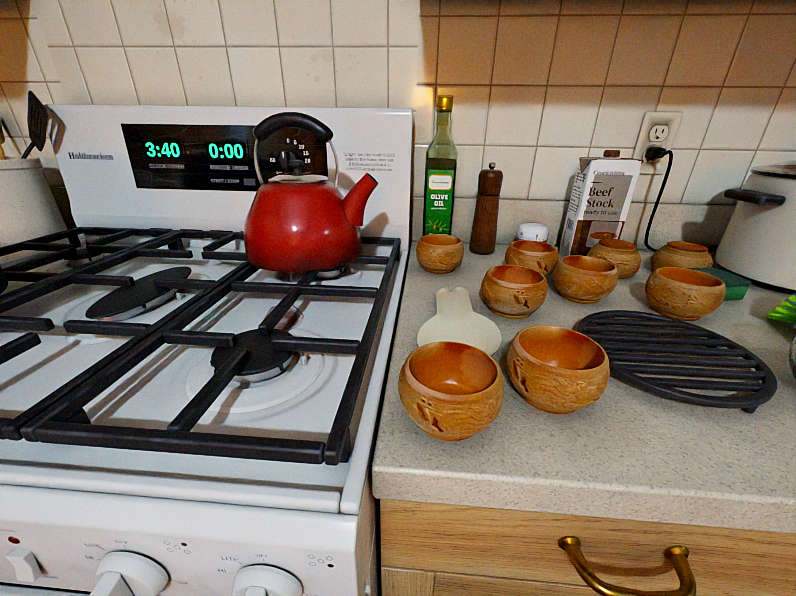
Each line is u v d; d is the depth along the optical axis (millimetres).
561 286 522
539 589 363
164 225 760
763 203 533
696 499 246
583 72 656
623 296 547
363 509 253
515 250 582
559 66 655
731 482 253
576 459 269
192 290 555
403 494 269
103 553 247
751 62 630
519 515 312
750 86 646
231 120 675
